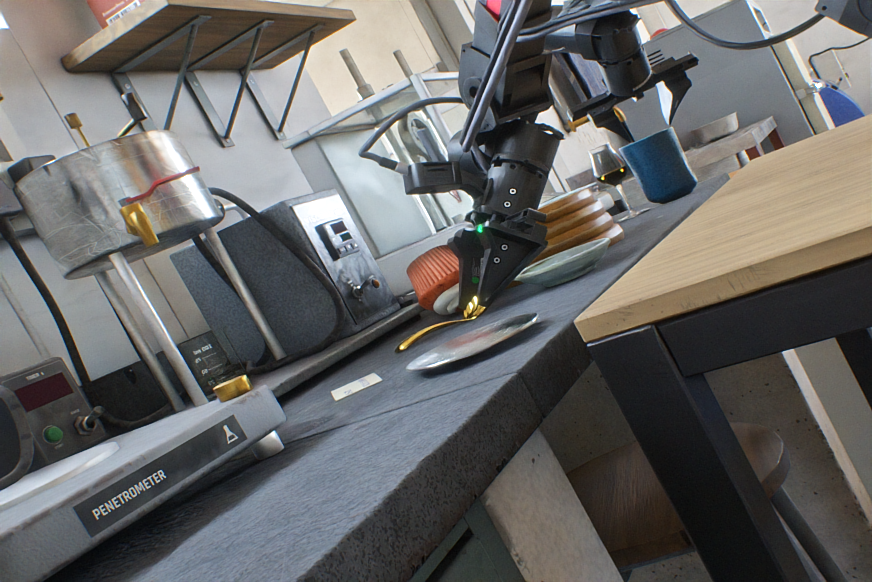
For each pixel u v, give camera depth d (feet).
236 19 4.125
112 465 1.484
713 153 8.347
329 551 1.023
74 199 2.628
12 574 1.218
